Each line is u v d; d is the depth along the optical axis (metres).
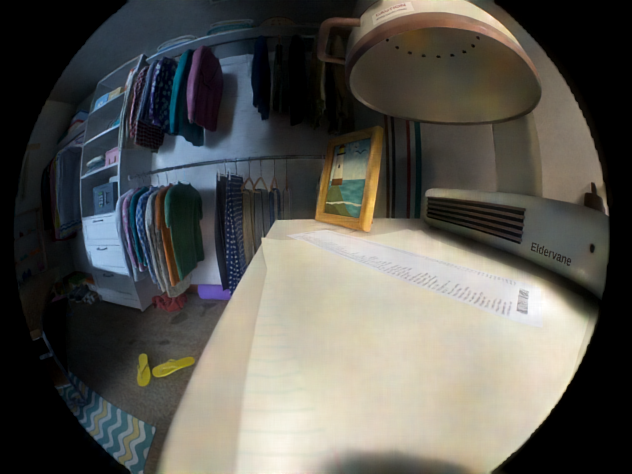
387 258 0.182
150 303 1.276
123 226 0.906
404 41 0.225
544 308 0.061
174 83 0.767
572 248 0.062
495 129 0.234
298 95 0.876
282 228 0.351
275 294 0.122
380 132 0.292
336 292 0.124
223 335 0.082
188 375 0.712
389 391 0.050
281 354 0.072
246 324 0.092
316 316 0.099
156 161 1.325
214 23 0.828
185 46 0.842
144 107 0.791
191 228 1.212
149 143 1.040
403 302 0.106
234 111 1.316
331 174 0.394
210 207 1.459
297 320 0.095
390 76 0.293
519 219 0.135
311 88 1.156
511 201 0.147
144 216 0.963
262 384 0.056
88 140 0.851
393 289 0.123
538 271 0.111
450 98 0.285
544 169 0.187
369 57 0.252
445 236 0.276
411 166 0.742
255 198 1.092
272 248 0.216
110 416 0.254
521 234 0.133
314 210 1.534
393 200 0.849
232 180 1.074
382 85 0.302
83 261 1.397
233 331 0.085
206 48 0.796
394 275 0.144
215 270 1.567
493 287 0.104
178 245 1.033
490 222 0.181
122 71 0.759
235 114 1.322
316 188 1.401
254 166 1.427
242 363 0.066
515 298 0.083
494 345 0.055
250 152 1.401
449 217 0.266
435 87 0.289
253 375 0.060
